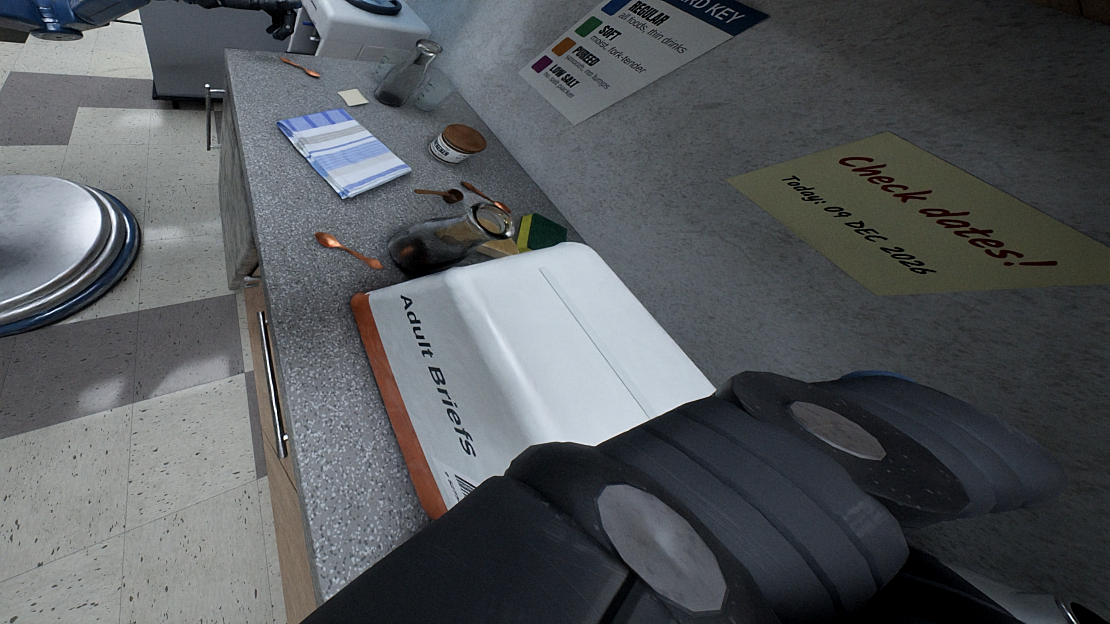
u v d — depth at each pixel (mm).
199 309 1098
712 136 463
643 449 55
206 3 651
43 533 718
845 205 369
